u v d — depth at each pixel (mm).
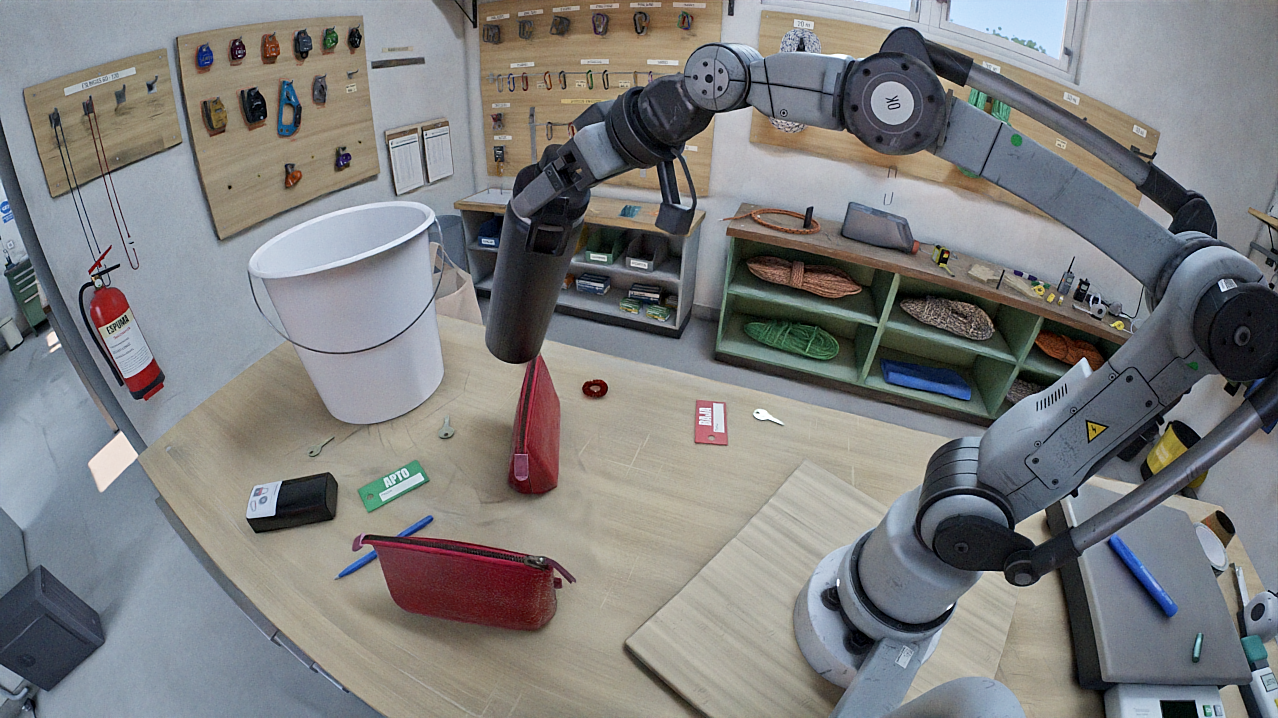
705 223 2366
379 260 489
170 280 1114
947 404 1912
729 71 210
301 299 460
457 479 538
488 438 600
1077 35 1100
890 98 166
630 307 2486
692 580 424
